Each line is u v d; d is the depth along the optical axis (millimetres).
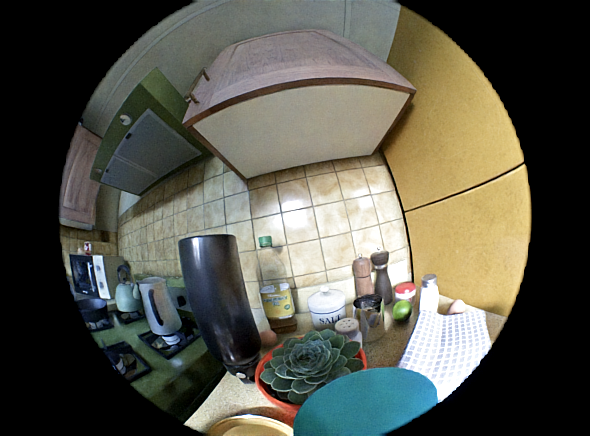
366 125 309
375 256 338
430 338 78
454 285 170
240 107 208
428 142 218
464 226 157
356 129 327
